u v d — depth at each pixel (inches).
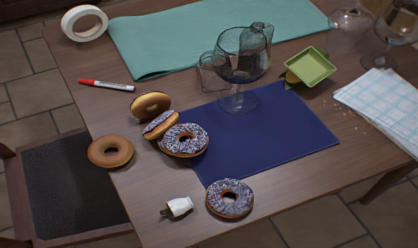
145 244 29.40
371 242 57.07
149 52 39.84
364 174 32.28
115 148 34.30
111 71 39.53
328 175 32.31
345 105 36.37
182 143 31.93
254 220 30.29
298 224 58.87
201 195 31.56
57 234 41.02
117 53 40.97
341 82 37.97
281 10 43.80
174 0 45.70
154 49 40.50
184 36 41.83
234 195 31.49
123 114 36.40
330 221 59.02
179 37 41.76
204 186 31.89
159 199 31.45
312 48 36.14
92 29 42.05
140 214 30.77
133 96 37.61
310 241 57.36
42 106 72.96
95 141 33.43
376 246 56.72
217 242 57.61
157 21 43.30
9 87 75.83
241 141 34.19
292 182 32.02
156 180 32.43
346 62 39.45
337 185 31.77
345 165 32.80
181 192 31.75
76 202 42.56
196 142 31.81
